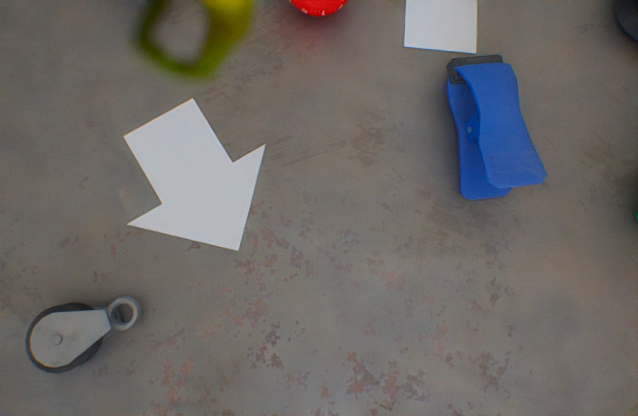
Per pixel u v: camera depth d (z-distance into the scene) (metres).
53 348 0.266
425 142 0.322
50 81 0.316
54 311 0.272
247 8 0.056
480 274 0.307
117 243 0.298
